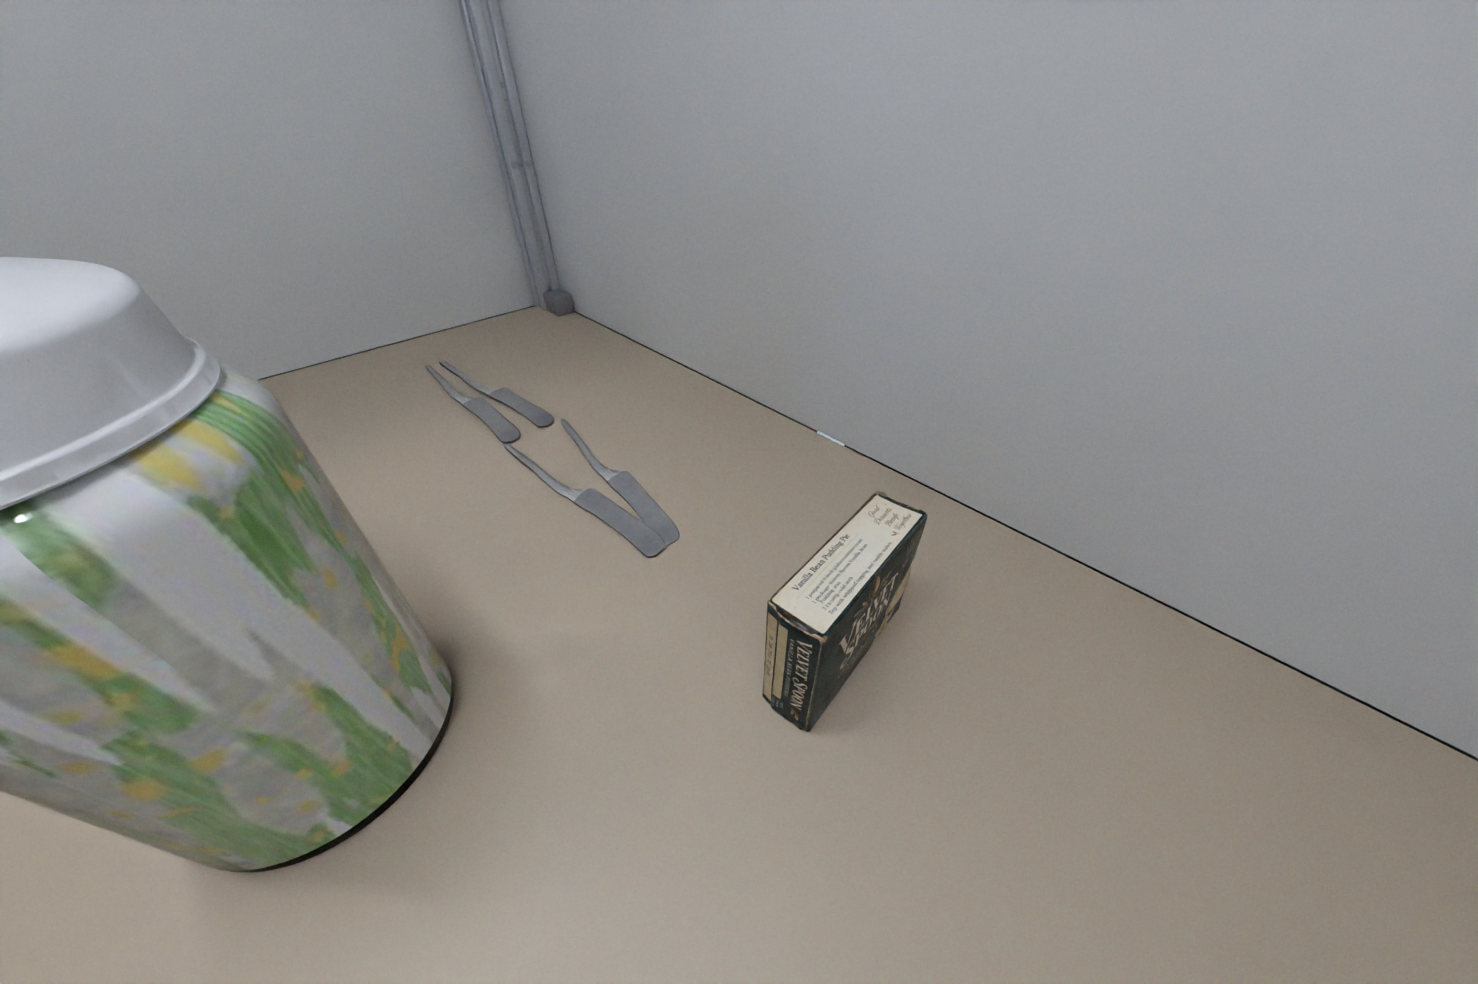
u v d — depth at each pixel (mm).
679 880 219
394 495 401
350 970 193
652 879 219
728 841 231
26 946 194
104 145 398
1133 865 231
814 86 346
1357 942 213
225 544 145
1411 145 201
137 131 407
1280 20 208
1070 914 216
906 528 273
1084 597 351
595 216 579
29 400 113
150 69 399
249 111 446
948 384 382
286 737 178
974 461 398
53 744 135
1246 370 265
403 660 224
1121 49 242
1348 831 245
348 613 190
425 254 594
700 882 219
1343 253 225
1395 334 226
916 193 334
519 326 664
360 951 197
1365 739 281
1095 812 247
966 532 397
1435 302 215
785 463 456
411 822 231
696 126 427
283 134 467
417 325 620
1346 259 225
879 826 238
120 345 128
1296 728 284
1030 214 297
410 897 211
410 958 196
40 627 119
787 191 398
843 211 374
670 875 220
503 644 303
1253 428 274
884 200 350
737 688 288
